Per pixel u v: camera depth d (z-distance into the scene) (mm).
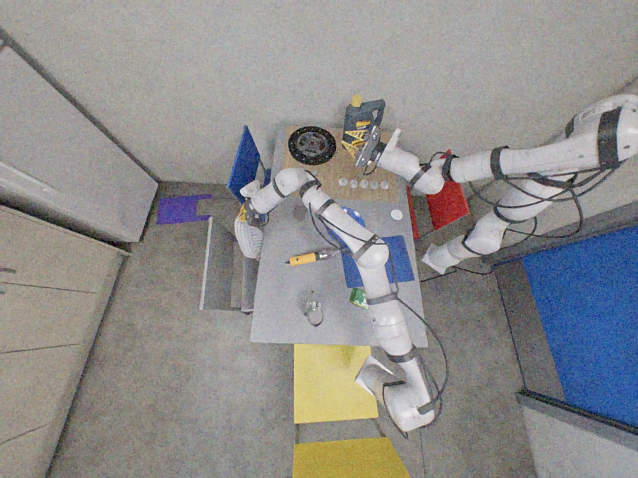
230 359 1469
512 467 1343
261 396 1404
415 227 1401
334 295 948
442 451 1353
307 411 1020
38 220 1079
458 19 828
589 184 1154
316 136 1232
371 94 1120
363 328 906
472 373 1519
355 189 1150
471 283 1753
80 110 1264
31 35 919
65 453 1251
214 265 938
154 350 1463
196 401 1375
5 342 977
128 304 1556
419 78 1037
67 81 1103
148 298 1578
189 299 1591
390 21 841
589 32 849
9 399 999
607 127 353
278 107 1207
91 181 1288
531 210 549
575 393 1221
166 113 1266
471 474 1320
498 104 1146
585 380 1181
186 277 1646
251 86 1101
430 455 1343
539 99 1112
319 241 1034
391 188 1165
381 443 863
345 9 812
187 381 1411
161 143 1494
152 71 1046
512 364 1554
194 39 917
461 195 1082
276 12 827
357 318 919
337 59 972
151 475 1239
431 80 1044
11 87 922
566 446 1194
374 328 583
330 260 1004
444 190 1194
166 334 1501
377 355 1527
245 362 1468
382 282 613
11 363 1001
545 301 1400
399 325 552
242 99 1169
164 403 1362
